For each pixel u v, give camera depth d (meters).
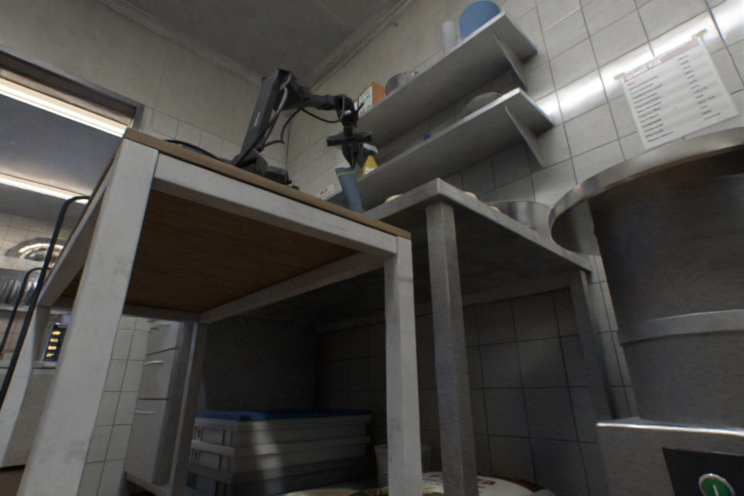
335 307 1.701
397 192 1.943
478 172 1.669
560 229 0.859
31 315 0.531
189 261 0.849
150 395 1.741
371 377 1.832
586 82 1.409
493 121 1.438
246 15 2.580
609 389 1.093
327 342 2.139
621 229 0.751
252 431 1.317
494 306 1.459
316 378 2.132
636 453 0.613
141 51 2.522
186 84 2.676
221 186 0.507
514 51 1.587
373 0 2.486
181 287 1.053
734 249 0.614
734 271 0.606
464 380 0.663
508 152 1.582
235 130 2.844
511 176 1.544
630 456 0.617
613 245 0.771
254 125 0.868
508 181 1.548
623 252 0.743
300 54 2.881
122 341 2.014
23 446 3.115
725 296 0.603
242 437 1.289
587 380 1.173
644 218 0.710
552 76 1.520
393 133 2.089
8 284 4.976
